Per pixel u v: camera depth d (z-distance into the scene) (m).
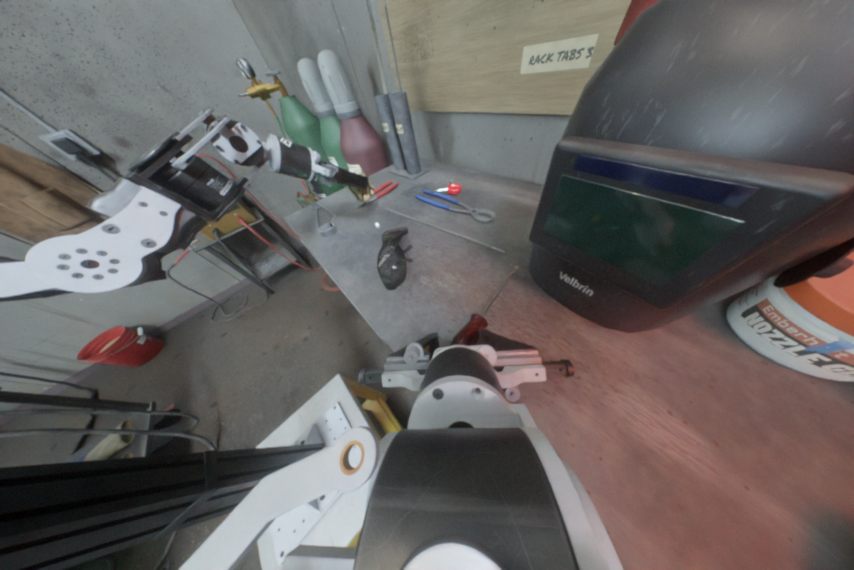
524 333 0.259
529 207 0.437
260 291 1.709
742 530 0.143
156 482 0.238
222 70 1.169
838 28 0.083
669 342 0.227
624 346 0.231
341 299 1.510
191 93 1.136
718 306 0.244
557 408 0.204
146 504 0.220
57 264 0.181
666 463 0.169
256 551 0.751
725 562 0.136
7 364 1.160
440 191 0.521
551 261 0.250
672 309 0.186
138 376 1.336
